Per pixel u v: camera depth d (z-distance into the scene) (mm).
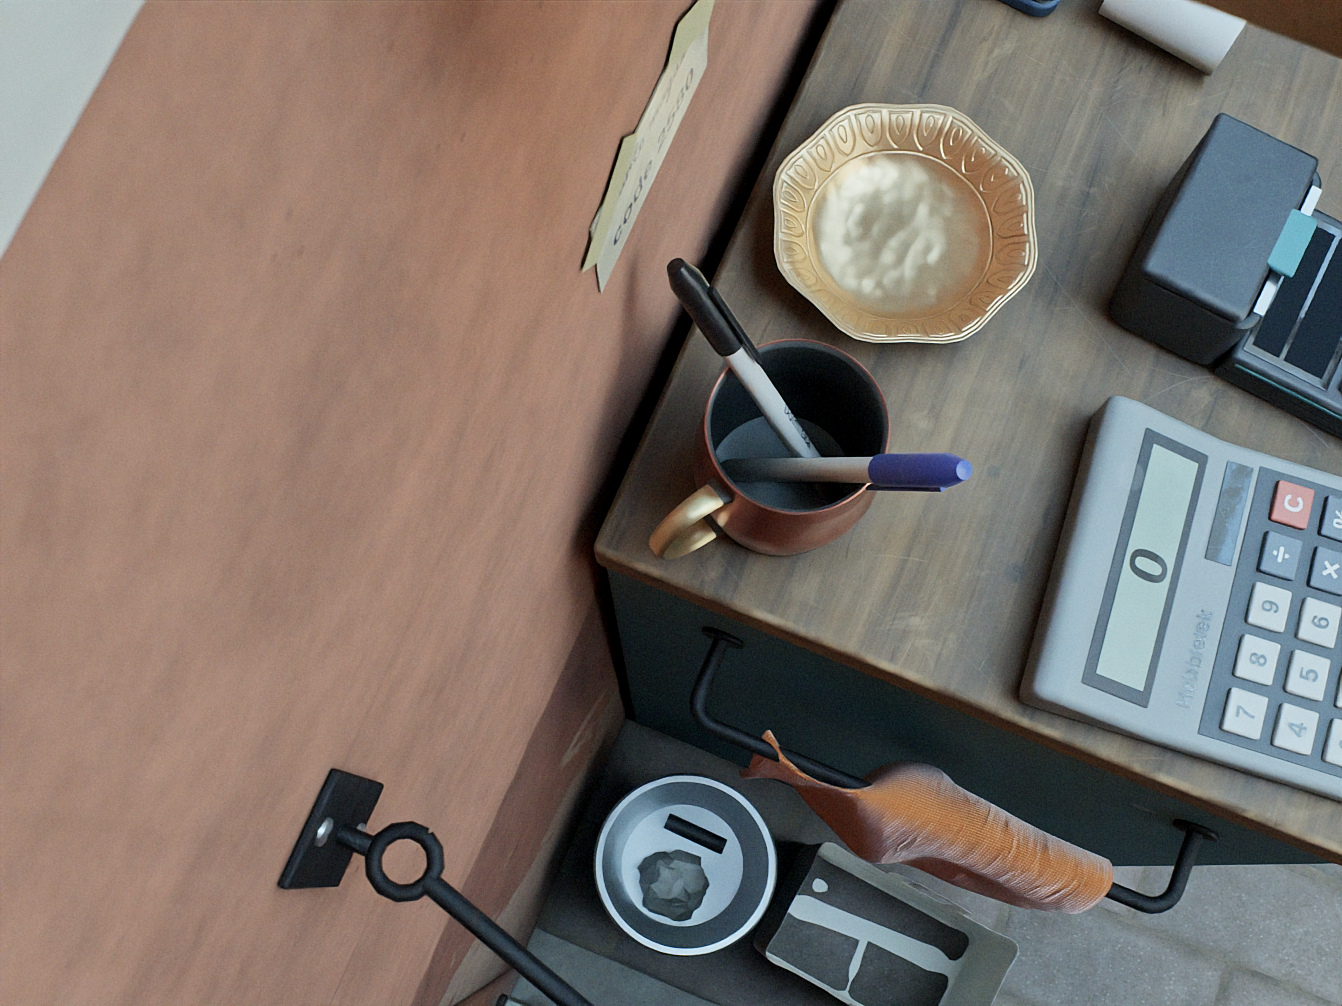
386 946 559
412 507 344
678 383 609
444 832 586
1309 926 1319
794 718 888
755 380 521
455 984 854
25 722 195
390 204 251
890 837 698
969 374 612
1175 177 616
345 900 450
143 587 215
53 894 227
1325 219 605
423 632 408
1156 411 583
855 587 590
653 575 592
